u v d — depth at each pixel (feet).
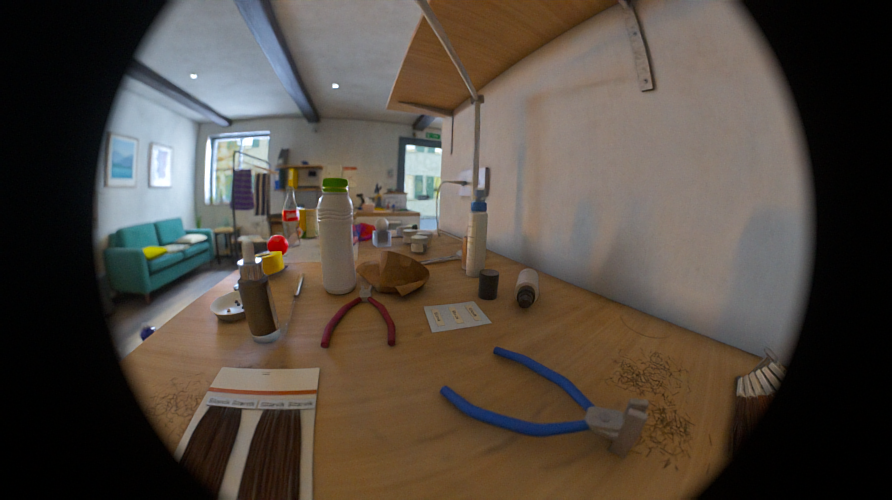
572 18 0.854
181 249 4.201
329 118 9.616
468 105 2.316
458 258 1.651
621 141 0.843
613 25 0.697
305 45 3.847
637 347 0.516
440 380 0.479
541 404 0.384
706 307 0.466
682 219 0.596
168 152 4.107
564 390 0.383
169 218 4.588
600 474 0.177
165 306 2.717
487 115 1.969
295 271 1.110
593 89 0.935
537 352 0.587
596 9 0.718
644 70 0.628
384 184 11.567
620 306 0.822
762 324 0.230
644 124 0.713
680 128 0.556
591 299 0.932
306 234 1.984
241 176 4.844
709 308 0.453
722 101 0.355
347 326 0.677
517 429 0.292
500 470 0.232
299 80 5.308
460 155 2.546
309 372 0.418
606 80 0.847
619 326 0.663
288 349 0.483
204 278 5.147
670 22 0.426
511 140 1.668
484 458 0.260
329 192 0.848
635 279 0.801
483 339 0.672
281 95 6.225
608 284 0.941
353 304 0.814
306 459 0.195
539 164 1.406
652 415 0.258
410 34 4.182
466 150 2.401
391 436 0.298
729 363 0.266
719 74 0.329
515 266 1.511
